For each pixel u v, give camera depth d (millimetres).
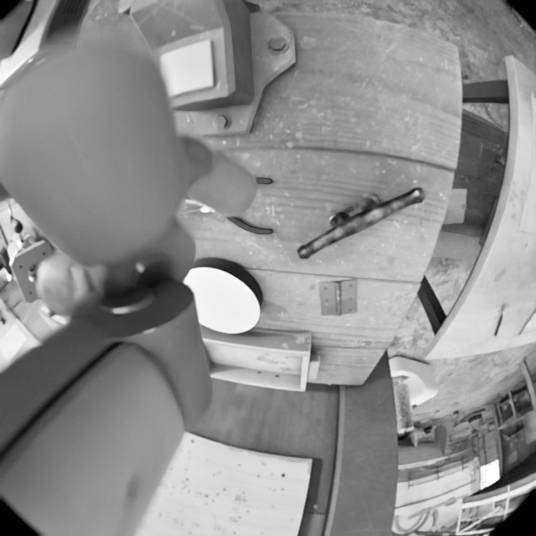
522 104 101
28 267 392
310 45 158
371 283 314
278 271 342
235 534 185
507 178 206
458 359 1586
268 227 299
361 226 225
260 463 351
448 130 168
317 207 269
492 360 1518
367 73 163
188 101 147
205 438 419
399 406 1317
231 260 344
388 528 137
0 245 727
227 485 300
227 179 67
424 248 261
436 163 196
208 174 64
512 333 360
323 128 213
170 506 230
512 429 1380
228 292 335
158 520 186
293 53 159
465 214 711
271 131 227
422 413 2516
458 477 3158
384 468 287
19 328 603
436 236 246
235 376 497
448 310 1288
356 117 197
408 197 193
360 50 148
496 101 192
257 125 226
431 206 227
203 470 329
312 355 406
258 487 298
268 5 547
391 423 385
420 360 1672
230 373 505
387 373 514
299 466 339
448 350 447
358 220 224
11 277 740
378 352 402
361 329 373
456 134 166
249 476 323
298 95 197
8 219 501
